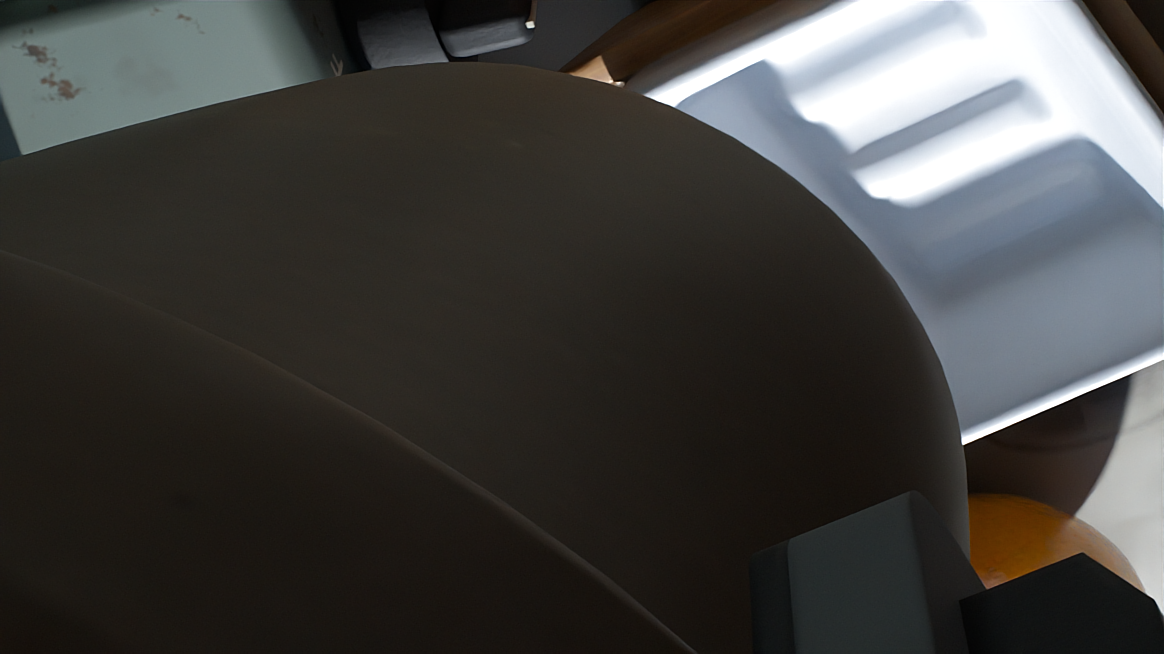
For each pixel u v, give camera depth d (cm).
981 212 48.2
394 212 12.7
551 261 12.9
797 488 12.6
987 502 54.0
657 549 10.9
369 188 12.9
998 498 54.3
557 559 8.9
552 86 16.0
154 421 8.5
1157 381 54.3
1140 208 48.0
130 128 14.3
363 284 11.6
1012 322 49.1
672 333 12.9
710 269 13.9
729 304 13.7
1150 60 44.0
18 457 8.2
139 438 8.4
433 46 41.8
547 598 8.8
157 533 8.1
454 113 14.7
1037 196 47.8
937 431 15.5
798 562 9.1
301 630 8.0
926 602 8.4
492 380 11.3
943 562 9.2
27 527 7.9
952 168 47.6
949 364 49.5
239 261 11.4
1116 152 46.3
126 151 13.2
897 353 15.4
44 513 8.0
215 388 8.8
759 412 12.9
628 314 12.8
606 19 48.2
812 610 8.8
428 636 8.3
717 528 11.6
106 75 40.1
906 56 45.6
